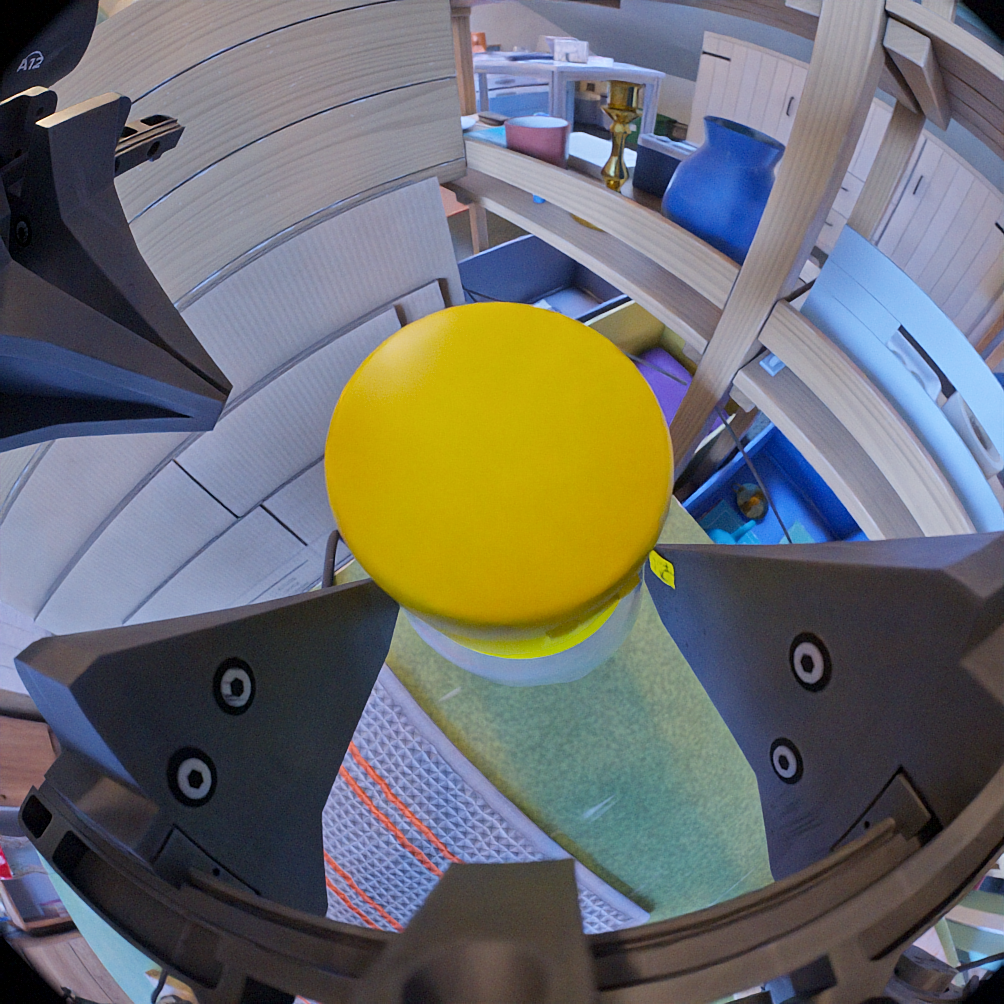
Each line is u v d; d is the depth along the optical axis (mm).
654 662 183
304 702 55
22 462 212
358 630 76
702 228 259
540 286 1245
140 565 368
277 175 258
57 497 242
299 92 192
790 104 1021
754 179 208
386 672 181
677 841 143
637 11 1028
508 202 392
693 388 340
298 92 191
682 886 130
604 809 154
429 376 53
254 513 452
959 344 134
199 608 478
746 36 793
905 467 182
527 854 143
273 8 89
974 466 159
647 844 144
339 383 424
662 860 139
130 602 382
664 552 80
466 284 1063
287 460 446
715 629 63
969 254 730
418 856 142
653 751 165
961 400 221
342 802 153
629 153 438
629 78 766
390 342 54
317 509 522
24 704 497
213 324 292
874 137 776
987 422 135
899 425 174
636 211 259
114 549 325
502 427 51
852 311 207
